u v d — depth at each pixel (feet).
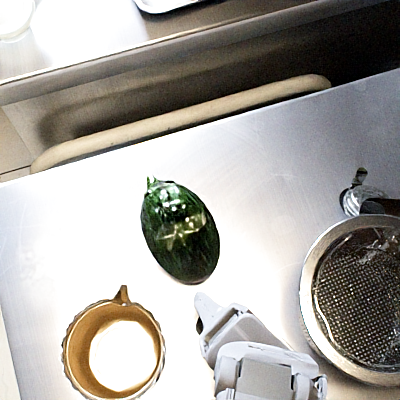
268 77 2.592
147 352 1.700
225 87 2.547
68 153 2.280
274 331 1.734
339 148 1.916
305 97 1.969
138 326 1.722
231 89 2.584
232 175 1.876
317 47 2.476
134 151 1.889
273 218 1.838
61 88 2.077
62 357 1.437
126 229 1.811
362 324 1.745
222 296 1.760
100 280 1.760
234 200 1.851
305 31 2.316
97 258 1.781
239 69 2.434
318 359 1.714
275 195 1.861
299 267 1.794
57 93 2.150
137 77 2.228
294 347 1.722
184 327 1.729
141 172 1.869
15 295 1.740
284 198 1.859
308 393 1.066
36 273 1.762
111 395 1.644
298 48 2.429
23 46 1.990
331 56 2.600
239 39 2.158
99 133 2.305
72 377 1.450
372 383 1.482
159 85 2.341
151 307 1.743
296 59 2.517
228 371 1.074
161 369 1.432
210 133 1.917
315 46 2.462
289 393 1.055
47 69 1.968
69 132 2.467
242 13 2.059
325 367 1.708
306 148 1.912
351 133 1.934
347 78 2.886
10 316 1.721
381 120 1.952
